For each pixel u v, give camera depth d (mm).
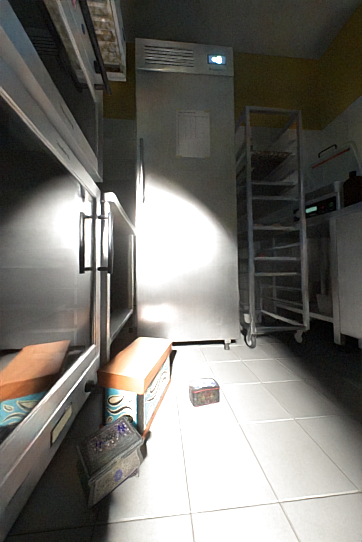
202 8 1522
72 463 473
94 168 682
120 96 1713
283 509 379
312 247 1806
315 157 1845
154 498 398
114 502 392
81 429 575
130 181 1680
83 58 591
